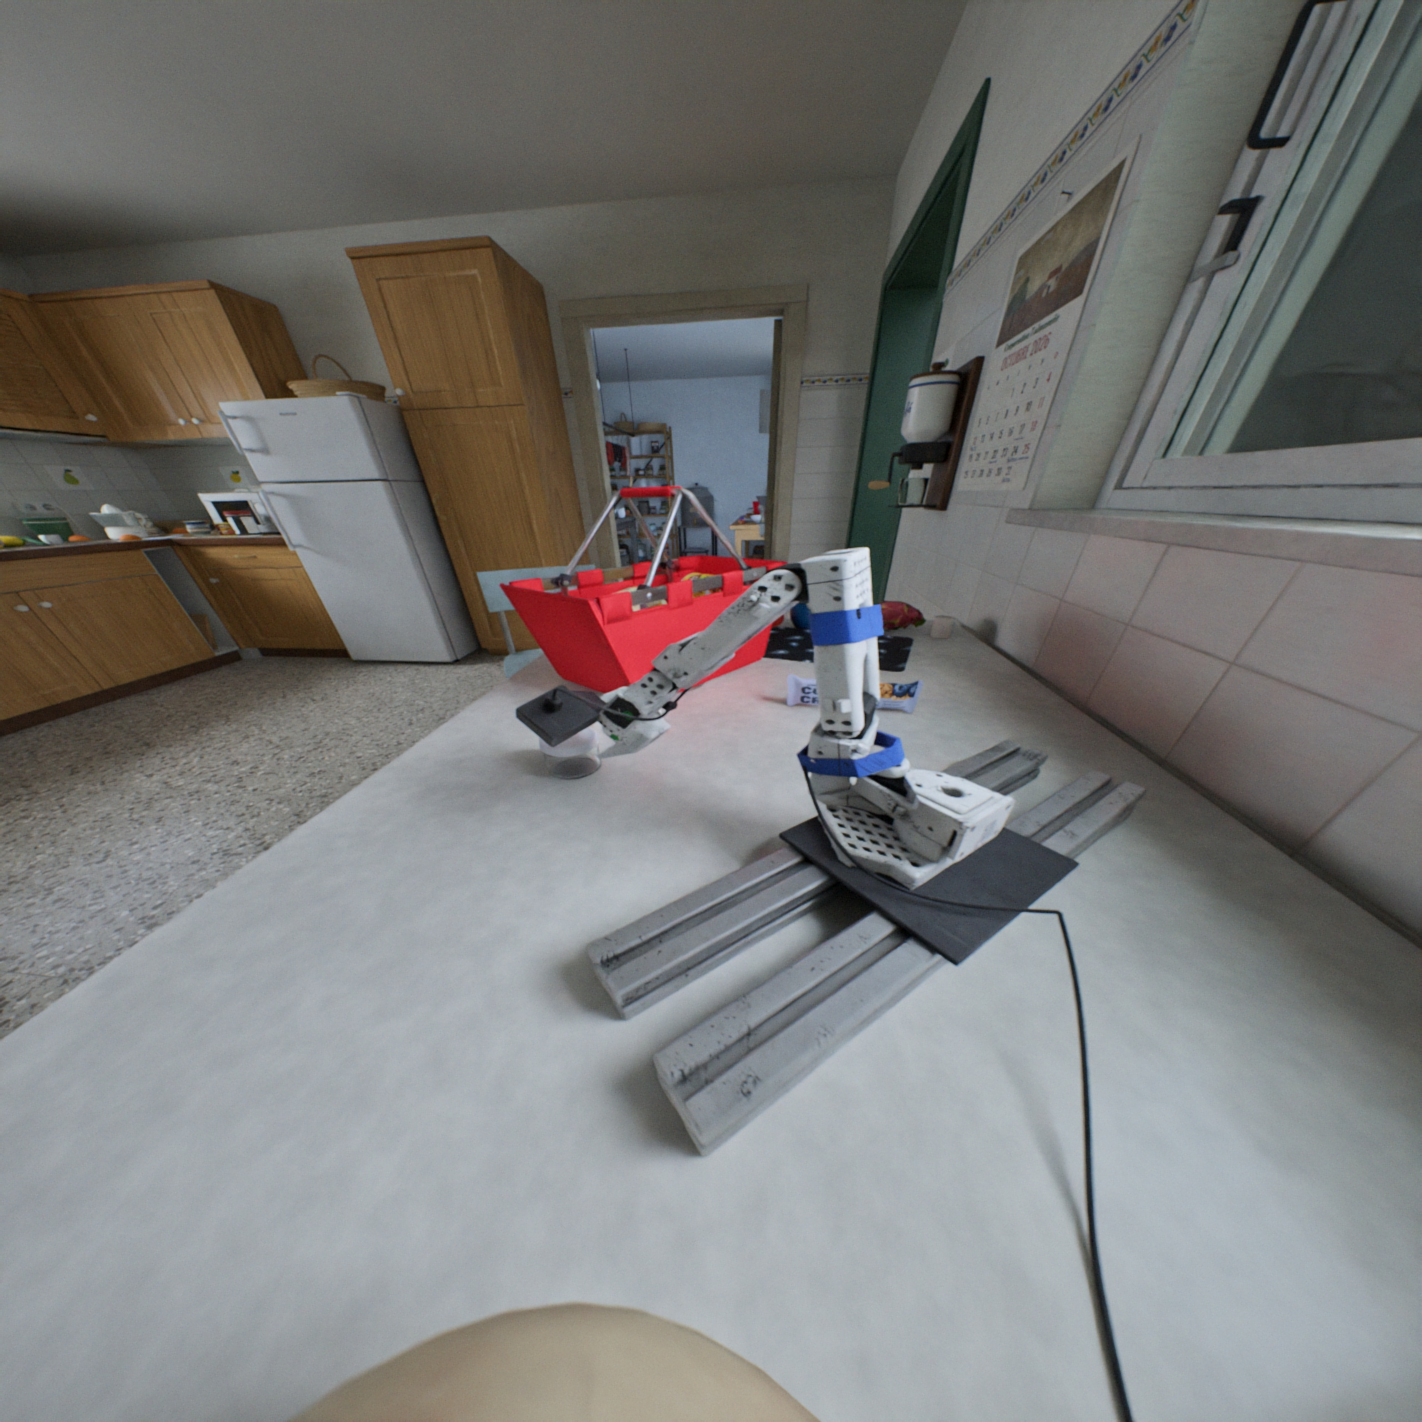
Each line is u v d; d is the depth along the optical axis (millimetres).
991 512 945
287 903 350
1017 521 809
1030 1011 267
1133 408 721
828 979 258
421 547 2428
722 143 1686
